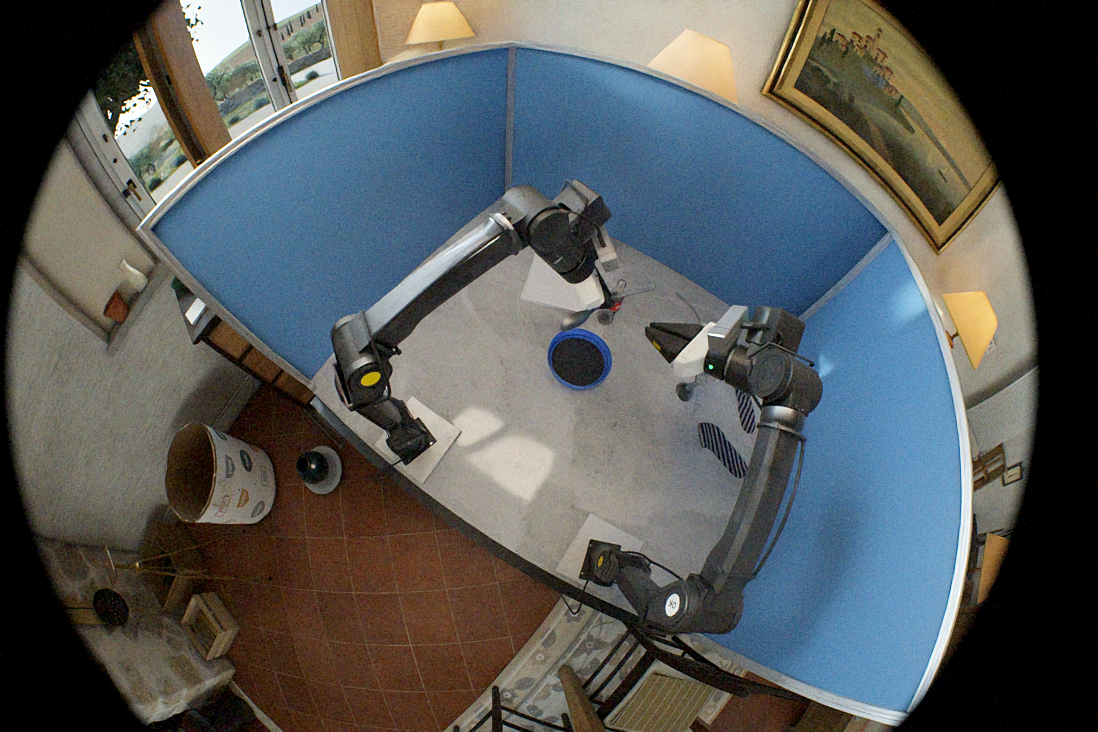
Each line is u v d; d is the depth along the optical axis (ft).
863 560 0.734
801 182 1.590
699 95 1.592
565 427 2.482
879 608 0.444
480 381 2.616
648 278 3.247
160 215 0.662
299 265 1.818
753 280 2.710
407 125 1.848
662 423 2.528
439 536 4.237
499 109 2.548
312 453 4.117
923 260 1.647
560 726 2.483
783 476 0.740
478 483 2.259
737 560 0.710
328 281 2.167
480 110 2.355
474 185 3.119
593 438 2.452
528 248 3.325
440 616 3.669
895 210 1.688
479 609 3.769
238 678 2.195
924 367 0.758
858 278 1.659
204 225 0.983
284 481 4.325
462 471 2.291
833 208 1.514
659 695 2.016
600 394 2.619
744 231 2.372
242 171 1.019
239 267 1.359
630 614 1.841
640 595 1.111
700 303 3.154
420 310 1.073
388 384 1.124
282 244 1.587
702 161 2.099
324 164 1.500
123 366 1.943
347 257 2.214
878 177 1.589
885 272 1.266
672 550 2.059
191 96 1.099
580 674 3.263
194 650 1.790
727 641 1.281
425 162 2.296
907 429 0.803
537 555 2.044
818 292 2.199
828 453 1.480
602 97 2.091
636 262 3.345
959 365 1.574
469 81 1.965
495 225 1.022
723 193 2.219
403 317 1.050
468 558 4.121
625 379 2.691
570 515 2.183
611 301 1.674
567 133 2.631
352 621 3.439
